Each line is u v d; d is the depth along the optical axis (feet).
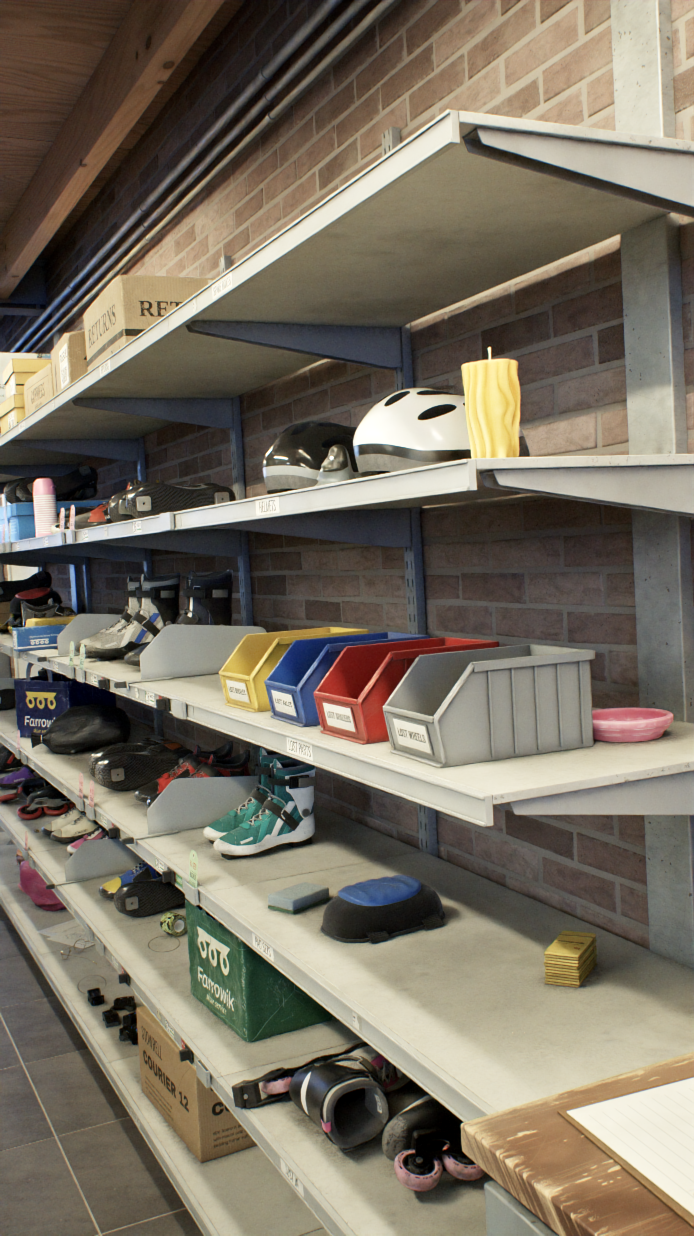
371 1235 5.458
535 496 6.467
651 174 4.312
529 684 4.730
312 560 9.344
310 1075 6.462
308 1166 6.102
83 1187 9.061
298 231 5.113
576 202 4.948
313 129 8.716
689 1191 3.360
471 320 6.906
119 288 8.527
